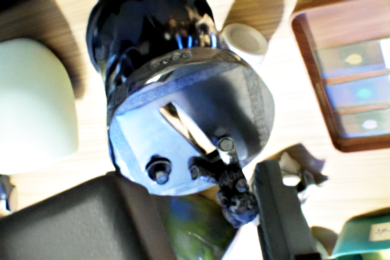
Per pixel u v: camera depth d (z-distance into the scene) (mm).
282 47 392
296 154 459
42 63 433
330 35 367
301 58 374
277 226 191
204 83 205
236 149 238
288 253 177
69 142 452
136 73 206
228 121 224
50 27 463
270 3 371
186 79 201
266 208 202
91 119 527
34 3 450
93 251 69
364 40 359
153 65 204
